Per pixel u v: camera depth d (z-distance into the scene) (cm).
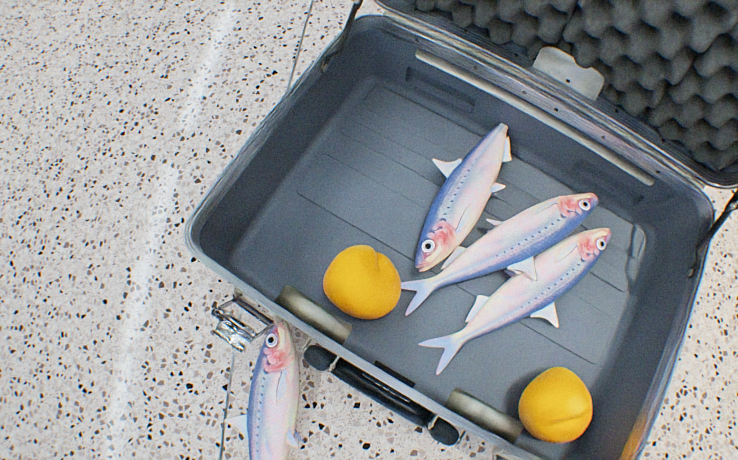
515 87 40.5
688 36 26.3
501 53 39.5
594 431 36.2
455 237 41.5
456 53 41.0
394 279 39.1
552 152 45.8
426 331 42.3
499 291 41.6
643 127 37.0
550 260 40.9
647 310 39.5
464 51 40.6
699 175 35.3
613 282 43.5
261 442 36.8
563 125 40.6
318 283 44.0
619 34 31.8
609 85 36.7
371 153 48.8
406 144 49.2
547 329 42.0
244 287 32.9
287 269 44.4
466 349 41.7
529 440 38.5
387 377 31.0
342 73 46.4
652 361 33.8
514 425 31.3
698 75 29.7
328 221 46.2
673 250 40.1
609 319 42.2
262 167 41.7
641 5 27.0
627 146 37.6
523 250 41.0
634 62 33.2
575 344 41.4
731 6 22.3
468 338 41.1
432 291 42.0
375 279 37.5
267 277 44.2
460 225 41.4
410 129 49.6
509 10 34.8
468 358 41.4
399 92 51.6
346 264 37.6
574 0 30.3
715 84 28.1
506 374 40.8
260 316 34.0
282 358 38.3
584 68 35.2
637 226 45.9
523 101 41.5
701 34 25.2
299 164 48.1
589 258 40.7
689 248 37.1
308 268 44.5
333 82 45.7
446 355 41.2
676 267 37.9
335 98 48.3
